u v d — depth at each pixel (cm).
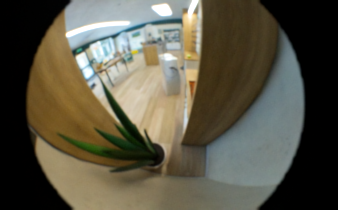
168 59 121.2
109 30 294.4
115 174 34.1
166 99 175.7
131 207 8.5
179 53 445.6
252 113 29.9
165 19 362.2
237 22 8.7
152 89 205.0
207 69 25.9
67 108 19.1
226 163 43.9
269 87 15.6
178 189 33.7
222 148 59.1
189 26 135.3
